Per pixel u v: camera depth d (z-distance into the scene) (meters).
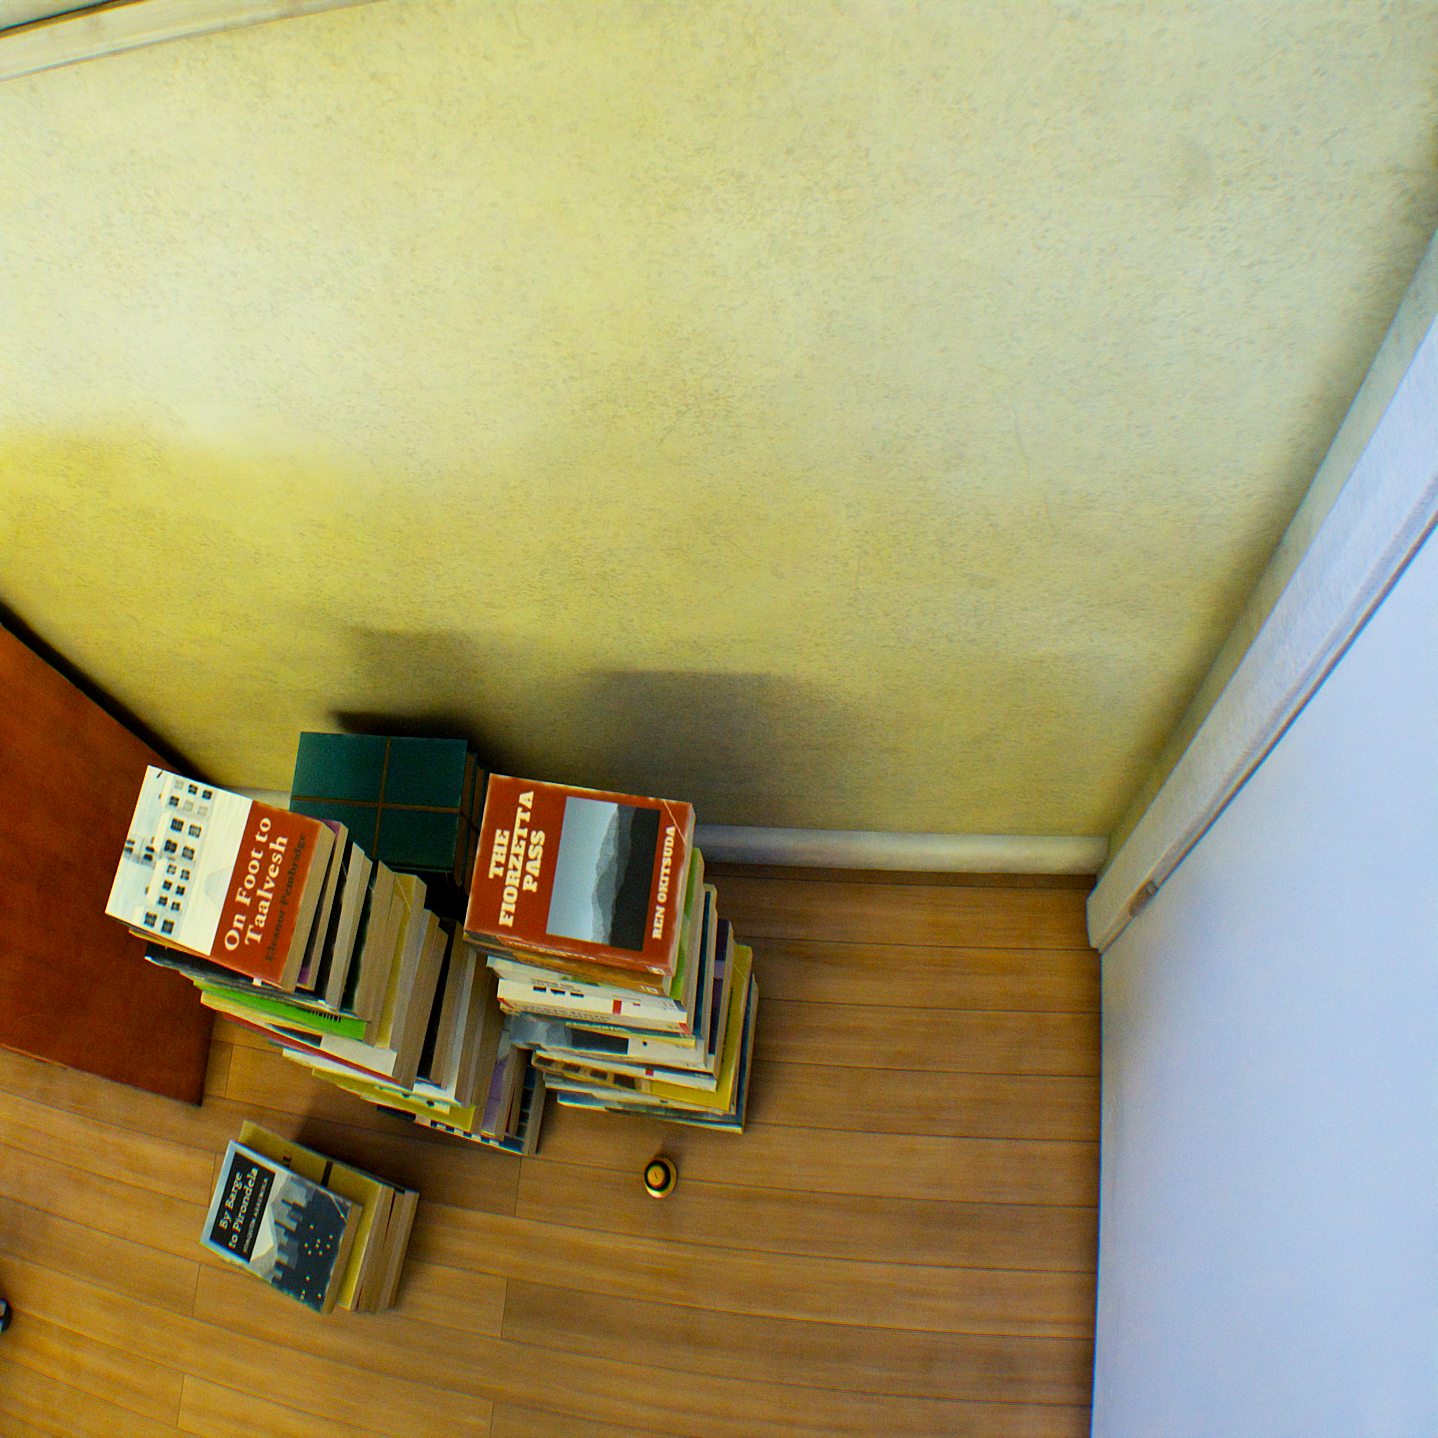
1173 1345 0.869
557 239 0.645
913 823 1.349
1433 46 0.421
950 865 1.402
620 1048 1.111
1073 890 1.370
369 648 1.162
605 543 0.913
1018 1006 1.339
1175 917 1.003
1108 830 1.286
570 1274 1.372
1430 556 0.519
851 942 1.432
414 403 0.799
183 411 0.854
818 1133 1.355
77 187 0.667
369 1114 1.520
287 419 0.841
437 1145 1.480
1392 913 0.546
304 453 0.876
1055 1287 1.202
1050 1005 1.327
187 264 0.712
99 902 1.378
